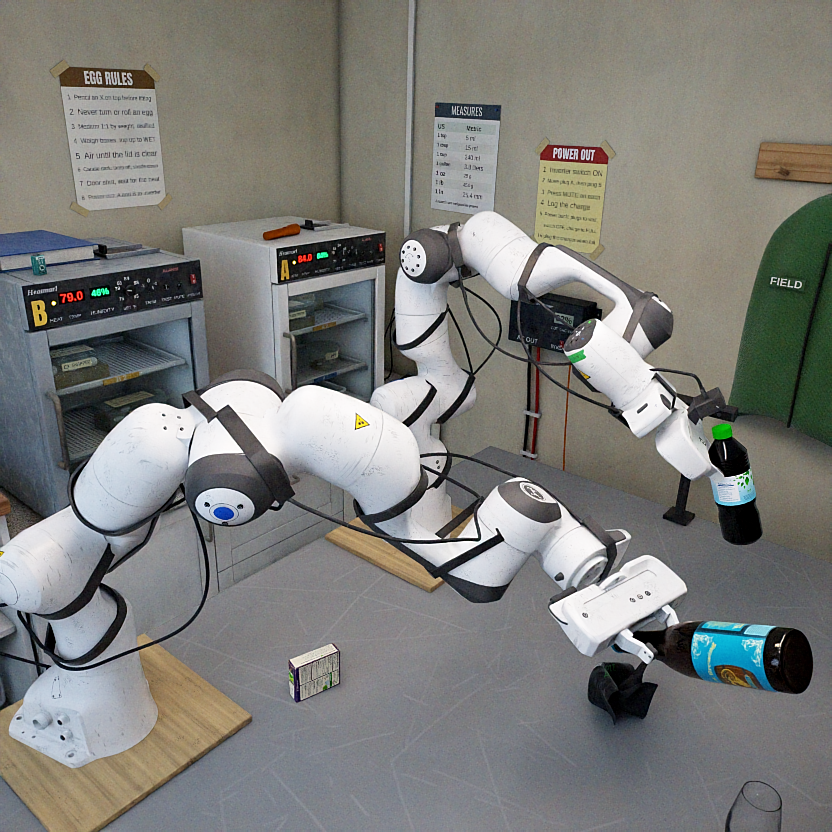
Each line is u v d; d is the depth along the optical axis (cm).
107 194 235.2
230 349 244.3
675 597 104.5
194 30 242.5
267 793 111.4
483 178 261.4
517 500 102.5
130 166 238.4
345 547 171.9
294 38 271.6
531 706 129.0
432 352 156.9
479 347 283.0
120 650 112.4
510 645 143.4
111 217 238.4
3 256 175.7
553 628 148.4
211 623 147.1
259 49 262.1
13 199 215.3
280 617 149.3
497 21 242.2
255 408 92.8
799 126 194.9
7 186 213.2
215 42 249.0
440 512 171.7
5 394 189.6
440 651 141.3
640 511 192.5
